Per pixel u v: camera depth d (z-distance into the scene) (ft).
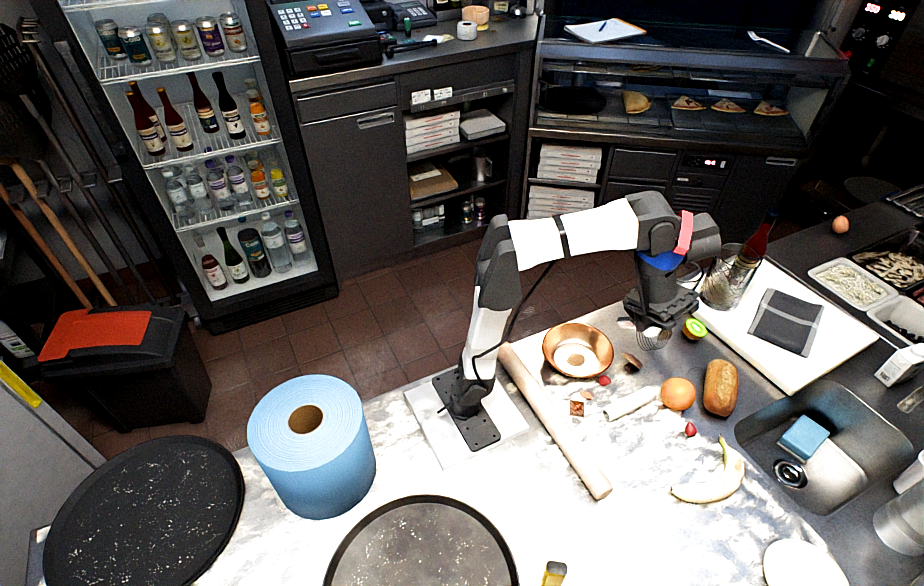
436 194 8.461
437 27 7.511
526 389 3.615
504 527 3.052
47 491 5.306
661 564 2.913
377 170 7.504
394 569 2.877
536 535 3.021
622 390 3.755
